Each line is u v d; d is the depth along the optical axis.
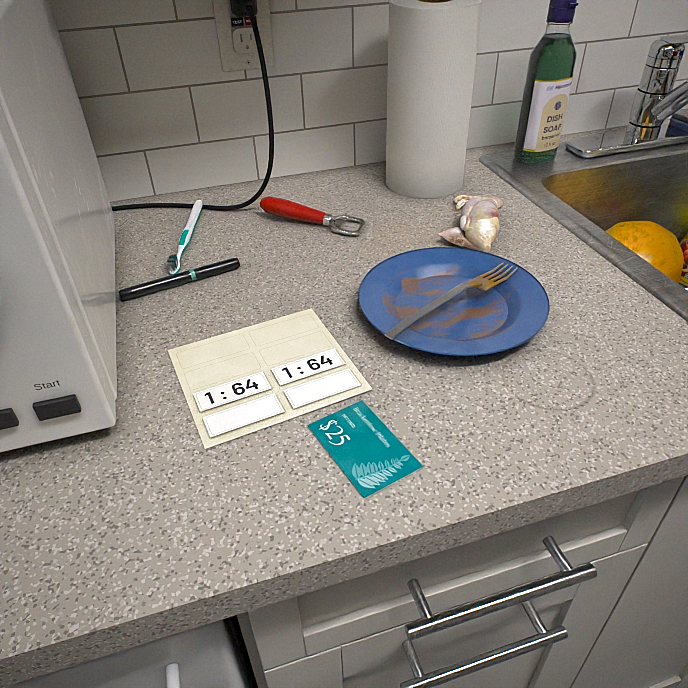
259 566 0.384
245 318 0.598
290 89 0.801
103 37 0.700
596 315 0.588
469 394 0.504
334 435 0.470
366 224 0.750
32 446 0.470
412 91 0.721
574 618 0.658
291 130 0.836
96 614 0.362
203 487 0.435
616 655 0.796
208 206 0.789
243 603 0.386
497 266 0.629
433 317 0.583
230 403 0.501
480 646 0.645
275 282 0.649
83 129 0.638
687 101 0.831
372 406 0.496
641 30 0.907
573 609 0.640
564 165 0.874
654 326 0.572
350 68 0.809
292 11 0.744
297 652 0.501
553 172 0.857
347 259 0.684
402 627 0.536
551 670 0.748
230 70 0.759
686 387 0.505
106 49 0.708
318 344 0.561
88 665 0.416
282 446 0.464
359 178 0.861
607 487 0.443
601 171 0.881
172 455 0.460
